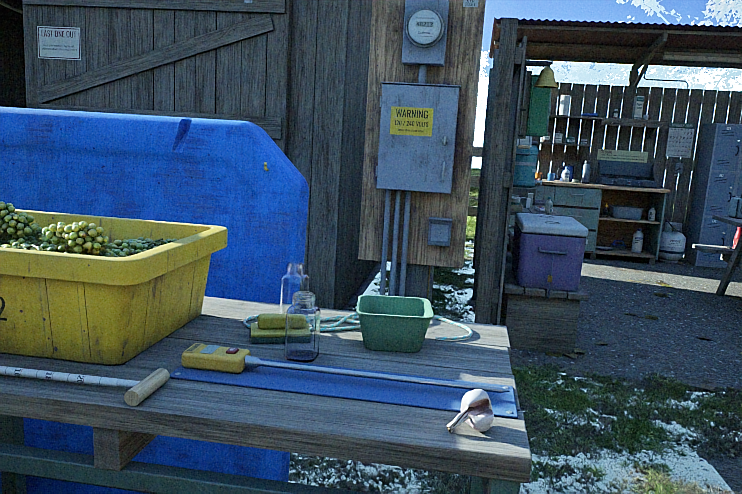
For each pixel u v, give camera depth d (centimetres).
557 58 760.5
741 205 528.2
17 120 174.9
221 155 167.2
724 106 734.3
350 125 421.1
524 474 81.0
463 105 307.1
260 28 385.4
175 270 115.7
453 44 303.0
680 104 740.8
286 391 96.4
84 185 174.1
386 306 127.7
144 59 399.3
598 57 754.2
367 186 320.6
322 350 115.8
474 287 509.6
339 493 88.7
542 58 762.9
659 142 751.1
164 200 171.1
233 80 395.4
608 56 744.3
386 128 301.9
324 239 410.8
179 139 170.1
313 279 416.5
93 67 407.3
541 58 763.1
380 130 302.4
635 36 673.0
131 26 399.1
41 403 89.8
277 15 384.7
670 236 729.5
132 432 93.6
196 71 397.8
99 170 173.3
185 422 87.0
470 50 302.3
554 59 761.1
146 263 98.6
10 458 93.8
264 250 166.7
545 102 378.7
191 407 89.2
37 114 174.5
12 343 103.9
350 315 134.6
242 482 90.0
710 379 360.8
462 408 87.7
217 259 169.7
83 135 172.4
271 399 93.5
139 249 121.7
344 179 416.5
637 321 474.9
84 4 399.0
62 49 408.0
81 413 89.1
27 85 415.9
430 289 335.5
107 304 99.1
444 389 100.1
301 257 174.6
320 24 388.3
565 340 387.9
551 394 322.5
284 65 389.2
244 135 166.3
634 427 289.4
